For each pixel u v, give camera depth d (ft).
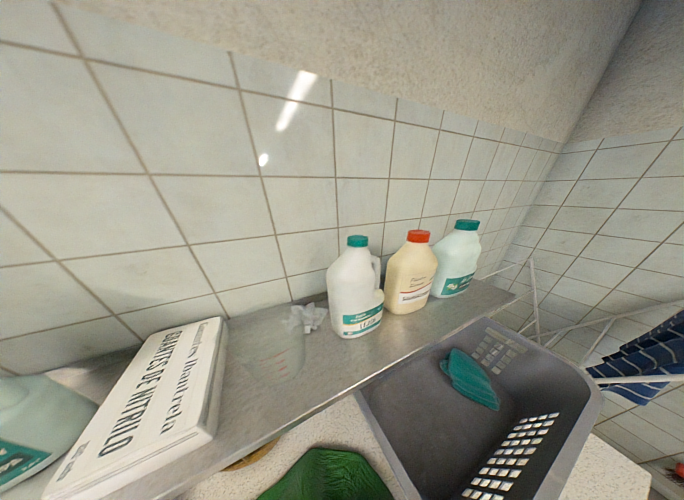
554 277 2.976
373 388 1.967
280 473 1.399
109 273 0.910
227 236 1.080
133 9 0.616
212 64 0.750
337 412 1.777
